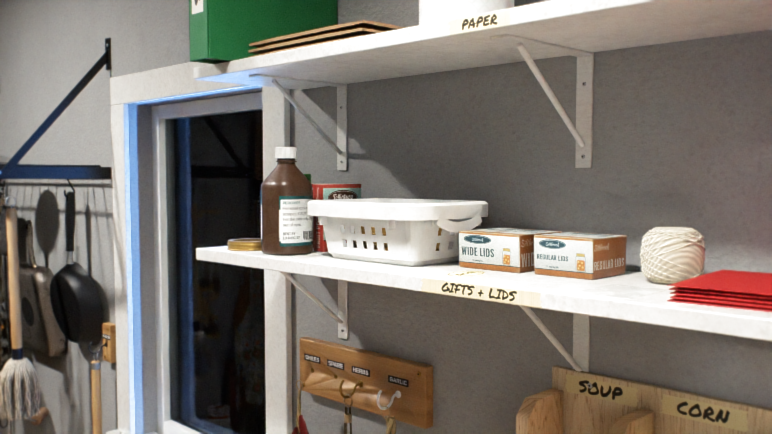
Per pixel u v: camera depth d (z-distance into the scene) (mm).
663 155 941
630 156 972
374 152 1299
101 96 2017
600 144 1001
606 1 741
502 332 1126
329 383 1378
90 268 2109
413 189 1239
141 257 1952
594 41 919
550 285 848
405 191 1252
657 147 946
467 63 1097
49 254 2308
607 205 997
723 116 888
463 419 1186
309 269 1079
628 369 986
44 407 2344
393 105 1263
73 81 2135
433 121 1203
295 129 1448
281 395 1490
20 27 2393
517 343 1107
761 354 870
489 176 1130
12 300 1995
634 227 972
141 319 1959
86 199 2108
